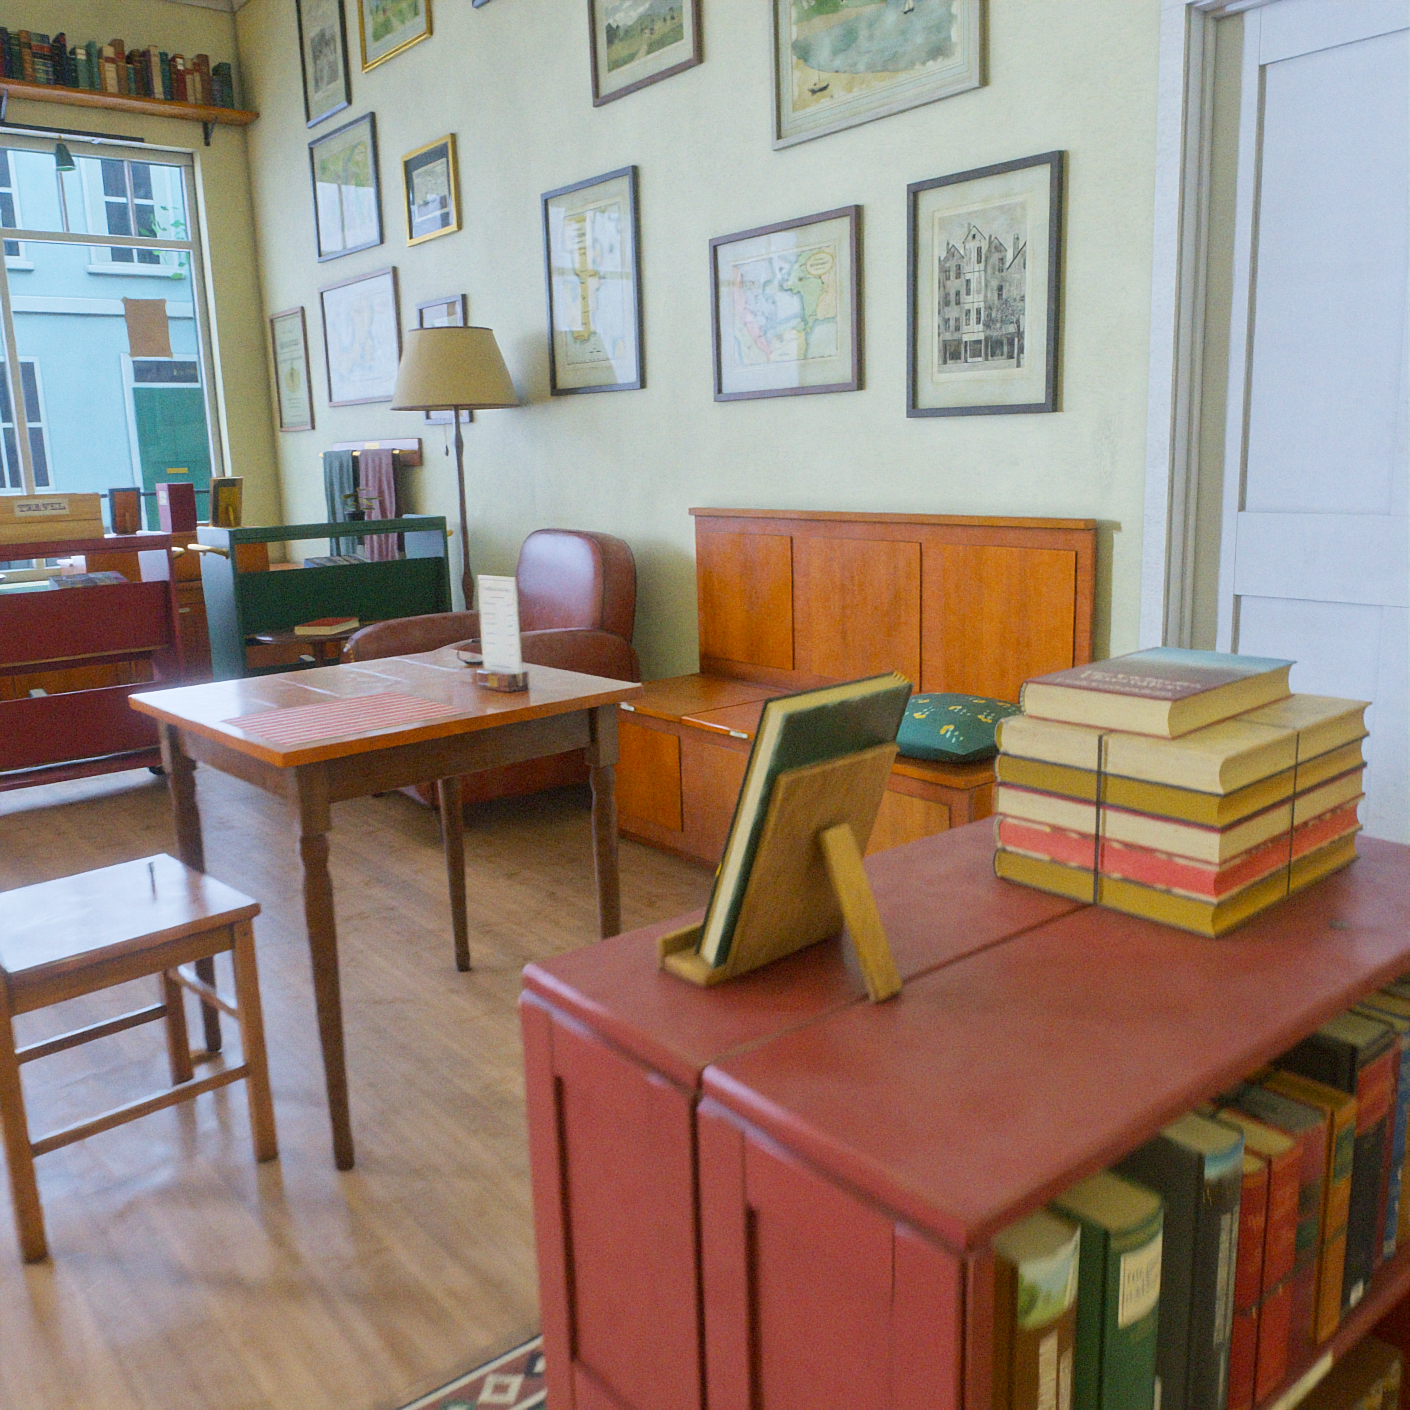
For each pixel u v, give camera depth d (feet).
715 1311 2.789
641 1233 3.028
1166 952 3.258
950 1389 2.230
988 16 9.665
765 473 12.431
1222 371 8.910
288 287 20.893
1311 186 8.288
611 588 13.322
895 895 3.729
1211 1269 2.855
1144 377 9.108
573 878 11.560
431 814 13.756
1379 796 8.498
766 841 2.962
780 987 3.121
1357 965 3.140
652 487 13.903
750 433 12.515
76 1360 5.490
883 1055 2.758
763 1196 2.588
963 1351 2.218
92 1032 7.395
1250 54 8.419
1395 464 8.102
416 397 14.731
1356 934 3.332
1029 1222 2.578
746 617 12.751
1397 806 8.415
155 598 14.754
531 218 14.971
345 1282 5.974
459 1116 7.455
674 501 13.634
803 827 3.034
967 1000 3.016
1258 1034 2.797
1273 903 3.547
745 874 3.027
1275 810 3.497
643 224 13.338
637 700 12.105
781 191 11.679
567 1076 3.164
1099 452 9.489
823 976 3.178
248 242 21.637
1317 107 8.182
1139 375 9.137
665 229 13.067
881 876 3.896
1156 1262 2.725
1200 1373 2.908
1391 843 4.052
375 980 9.432
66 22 19.455
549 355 14.982
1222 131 8.648
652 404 13.681
